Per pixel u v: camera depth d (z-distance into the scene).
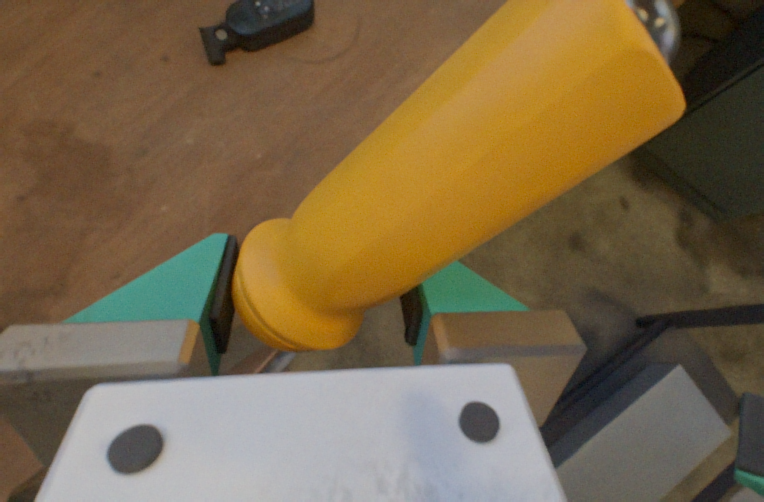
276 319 0.098
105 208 0.388
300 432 0.064
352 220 0.083
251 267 0.099
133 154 0.400
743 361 1.420
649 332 1.247
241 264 0.100
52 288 0.371
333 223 0.086
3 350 0.075
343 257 0.086
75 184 0.388
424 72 0.458
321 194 0.093
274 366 0.476
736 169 1.286
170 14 0.430
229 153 0.413
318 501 0.057
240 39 0.415
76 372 0.074
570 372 0.093
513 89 0.064
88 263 0.378
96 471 0.058
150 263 0.385
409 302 0.109
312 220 0.089
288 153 0.421
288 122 0.427
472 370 0.075
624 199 1.470
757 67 1.157
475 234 0.081
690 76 1.520
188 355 0.079
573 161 0.069
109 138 0.400
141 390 0.066
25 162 0.387
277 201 0.410
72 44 0.411
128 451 0.058
